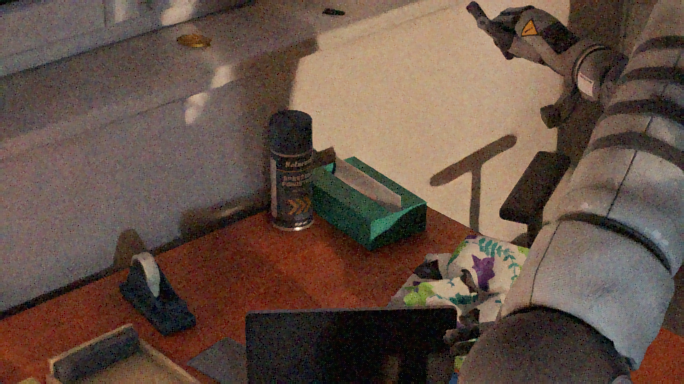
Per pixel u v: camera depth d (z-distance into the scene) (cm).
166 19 216.7
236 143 218.7
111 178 204.3
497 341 97.0
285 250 212.3
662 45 110.7
